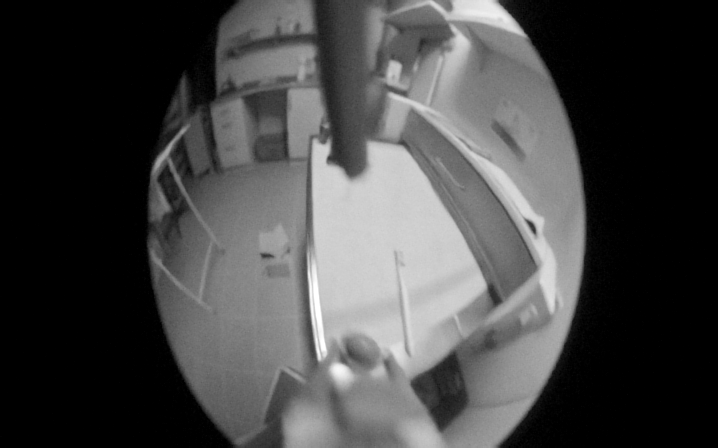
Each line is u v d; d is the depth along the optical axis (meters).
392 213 0.435
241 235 1.122
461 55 0.546
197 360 0.381
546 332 0.222
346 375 0.065
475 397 0.516
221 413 0.271
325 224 0.359
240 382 0.507
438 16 0.470
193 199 1.100
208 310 0.653
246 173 1.594
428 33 0.717
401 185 0.529
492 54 0.357
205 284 0.742
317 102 1.456
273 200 1.452
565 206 0.193
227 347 0.596
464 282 0.348
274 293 0.960
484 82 0.475
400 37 1.050
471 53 0.476
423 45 0.811
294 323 0.890
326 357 0.125
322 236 0.338
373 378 0.065
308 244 0.321
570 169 0.145
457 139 0.459
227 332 0.655
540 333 0.254
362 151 0.088
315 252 0.313
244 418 0.360
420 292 0.310
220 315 0.692
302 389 0.071
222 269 0.886
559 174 0.208
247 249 1.072
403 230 0.404
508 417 0.189
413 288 0.314
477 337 0.284
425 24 0.669
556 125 0.168
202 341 0.495
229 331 0.667
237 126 1.209
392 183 0.524
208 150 1.233
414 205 0.482
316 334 0.225
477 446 0.183
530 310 0.152
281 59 1.291
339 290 0.279
